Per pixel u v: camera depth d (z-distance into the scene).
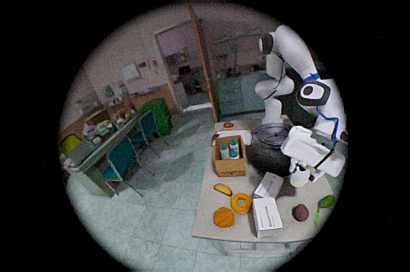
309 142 0.330
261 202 0.492
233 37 2.207
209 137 2.539
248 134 1.047
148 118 2.140
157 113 2.683
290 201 0.560
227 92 2.638
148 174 2.102
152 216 1.474
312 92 0.323
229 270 0.902
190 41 4.600
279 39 0.429
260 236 0.463
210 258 1.013
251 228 0.519
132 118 2.359
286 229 0.474
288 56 0.420
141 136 2.267
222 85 2.567
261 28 2.052
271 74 0.716
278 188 0.566
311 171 0.645
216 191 0.711
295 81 1.506
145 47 2.741
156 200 1.651
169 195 1.670
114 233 1.367
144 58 2.910
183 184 1.763
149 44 2.689
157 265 1.030
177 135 2.928
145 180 2.004
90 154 1.568
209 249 1.075
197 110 3.878
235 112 2.905
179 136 2.868
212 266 0.956
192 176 1.839
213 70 2.849
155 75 3.148
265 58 2.478
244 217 0.564
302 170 0.388
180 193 1.656
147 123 2.132
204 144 2.391
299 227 0.461
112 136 1.886
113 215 1.587
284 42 0.406
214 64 2.776
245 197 0.609
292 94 1.652
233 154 0.707
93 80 3.470
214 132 1.209
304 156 0.342
